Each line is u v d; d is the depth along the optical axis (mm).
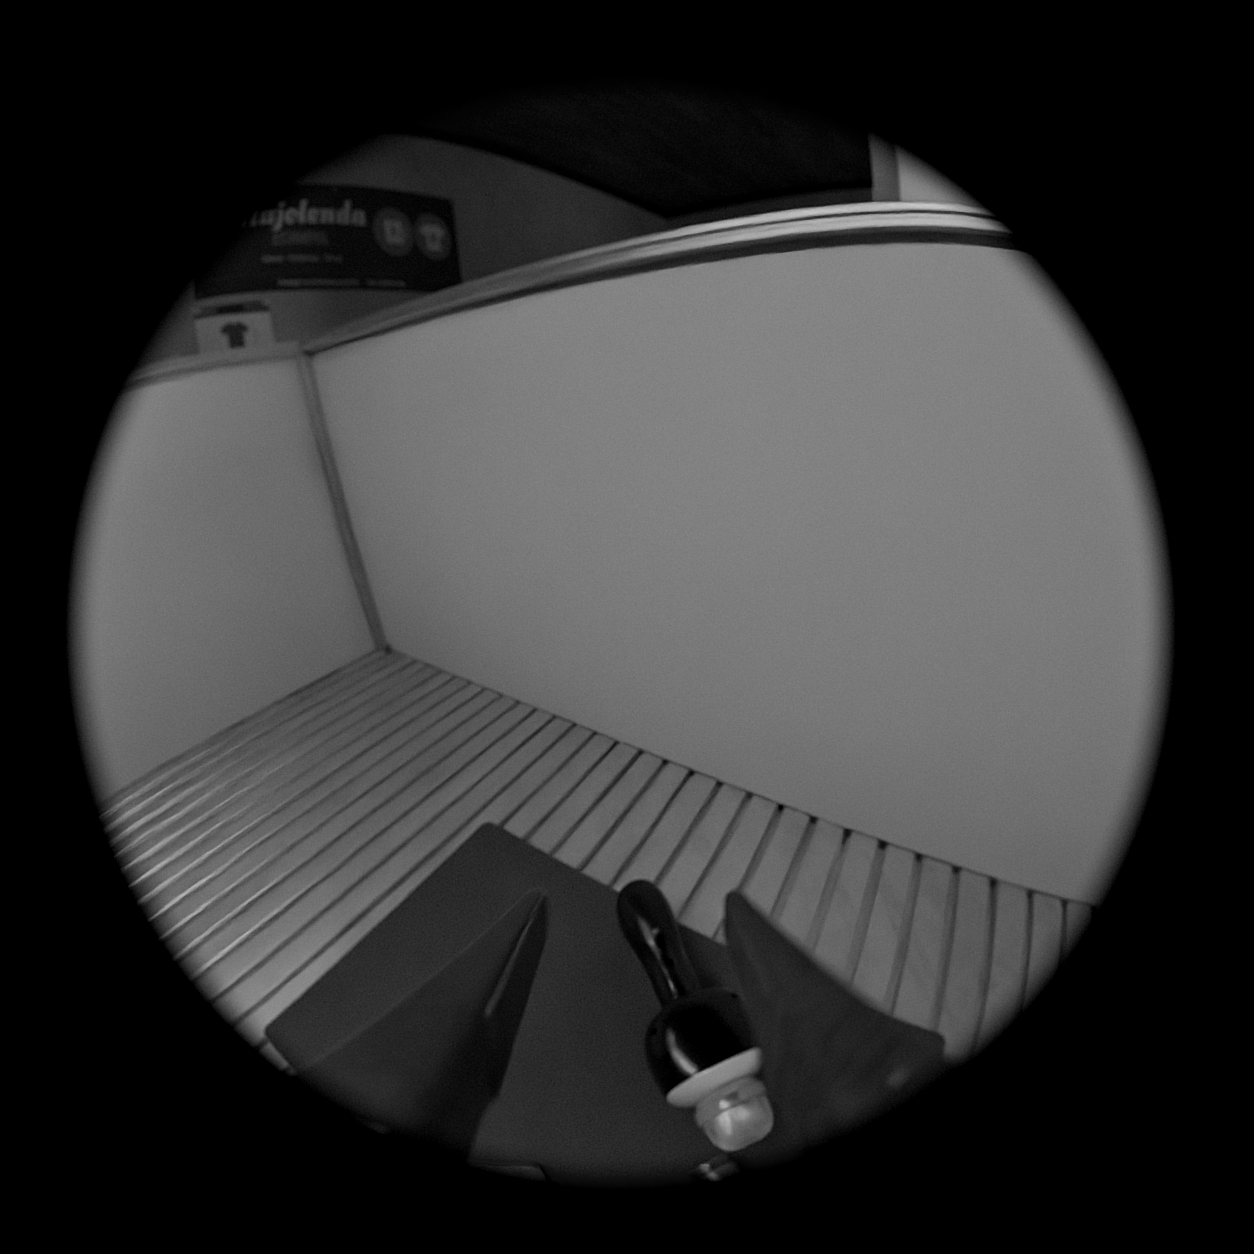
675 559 579
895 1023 62
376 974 460
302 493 896
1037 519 362
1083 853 435
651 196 3146
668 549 578
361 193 1744
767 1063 73
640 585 625
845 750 557
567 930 504
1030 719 425
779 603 528
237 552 818
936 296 338
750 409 460
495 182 2260
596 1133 334
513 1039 82
